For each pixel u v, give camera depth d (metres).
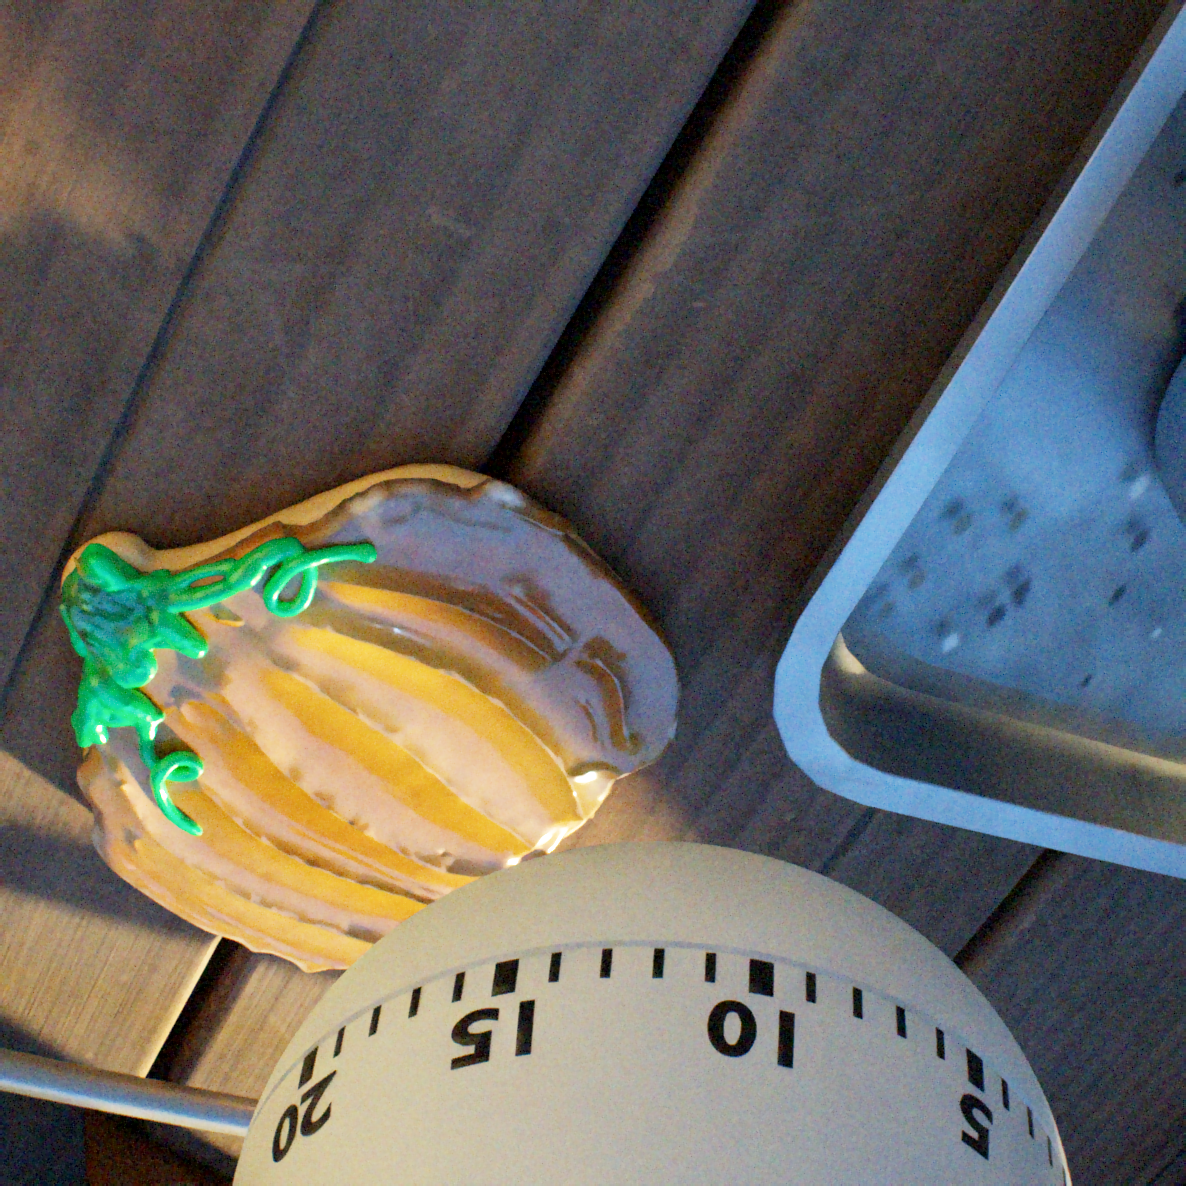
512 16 0.255
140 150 0.255
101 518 0.289
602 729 0.321
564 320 0.286
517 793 0.325
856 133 0.275
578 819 0.330
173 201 0.261
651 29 0.260
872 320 0.296
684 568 0.317
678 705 0.323
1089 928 0.397
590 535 0.310
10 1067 0.330
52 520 0.288
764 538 0.317
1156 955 0.408
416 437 0.292
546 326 0.285
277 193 0.263
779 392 0.300
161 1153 0.376
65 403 0.276
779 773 0.350
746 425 0.303
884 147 0.278
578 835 0.349
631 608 0.308
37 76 0.245
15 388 0.273
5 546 0.289
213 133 0.256
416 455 0.294
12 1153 0.375
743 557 0.318
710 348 0.293
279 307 0.274
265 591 0.289
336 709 0.304
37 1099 0.366
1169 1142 0.458
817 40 0.265
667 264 0.283
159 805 0.310
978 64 0.272
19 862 0.328
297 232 0.268
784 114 0.271
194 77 0.250
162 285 0.268
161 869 0.321
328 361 0.281
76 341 0.270
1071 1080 0.430
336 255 0.271
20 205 0.256
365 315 0.278
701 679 0.333
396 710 0.308
